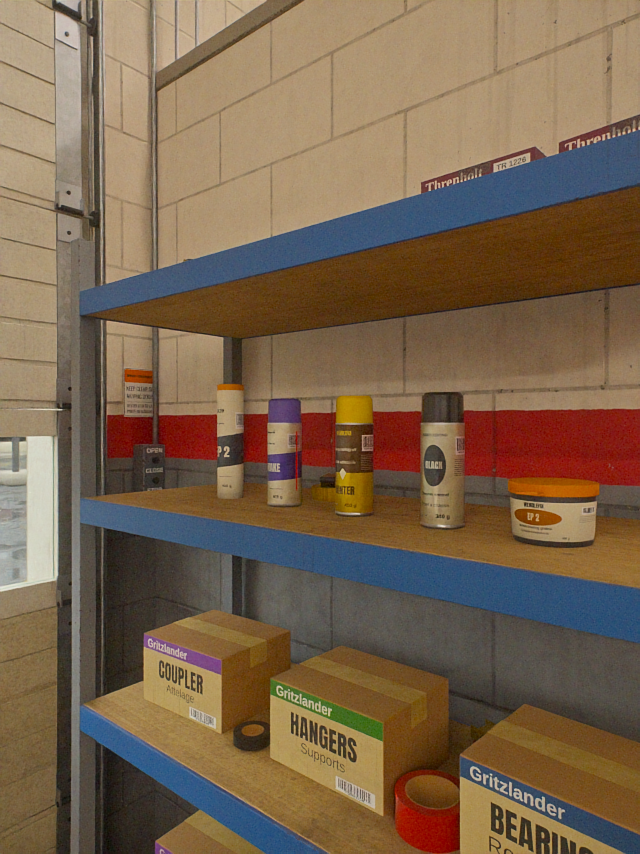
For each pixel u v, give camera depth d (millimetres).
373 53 1331
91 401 1256
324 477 1166
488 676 1162
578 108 1049
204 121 1714
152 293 1066
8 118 1485
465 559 680
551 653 1083
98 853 1686
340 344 1396
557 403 1073
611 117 1014
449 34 1210
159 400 1866
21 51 1509
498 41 1143
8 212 1484
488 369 1158
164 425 1850
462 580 676
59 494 1586
